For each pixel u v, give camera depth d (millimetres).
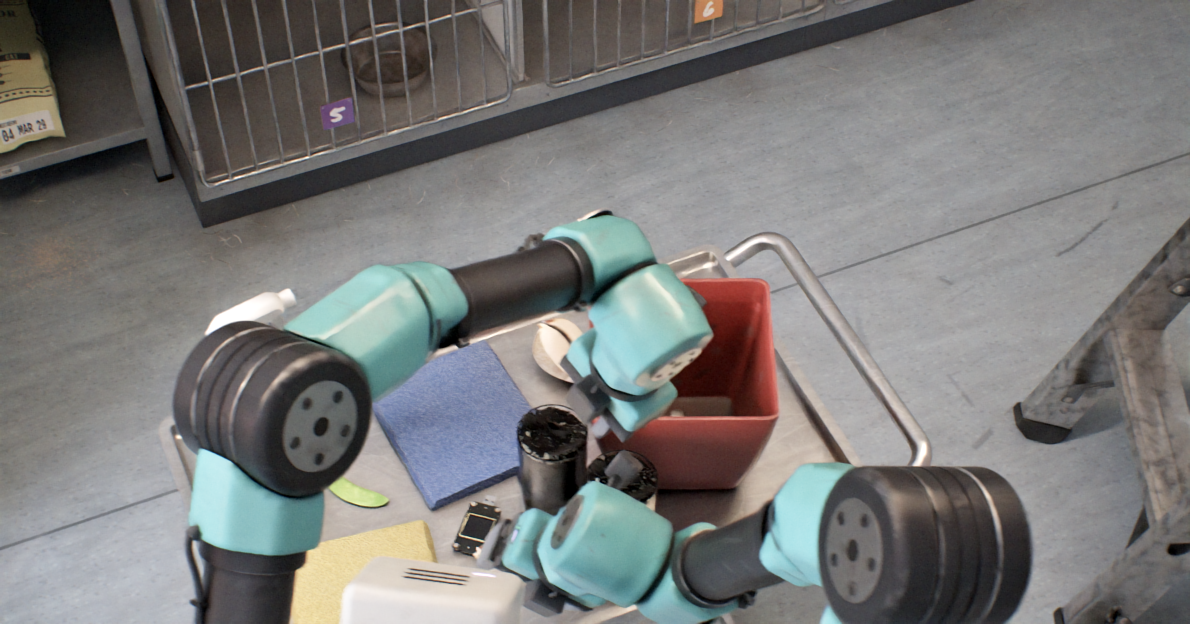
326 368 1303
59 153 3292
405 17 3475
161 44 2983
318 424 1309
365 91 3341
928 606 1162
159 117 3487
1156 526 2583
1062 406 2975
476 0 3459
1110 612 2711
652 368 1556
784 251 2157
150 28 3077
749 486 1996
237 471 1302
